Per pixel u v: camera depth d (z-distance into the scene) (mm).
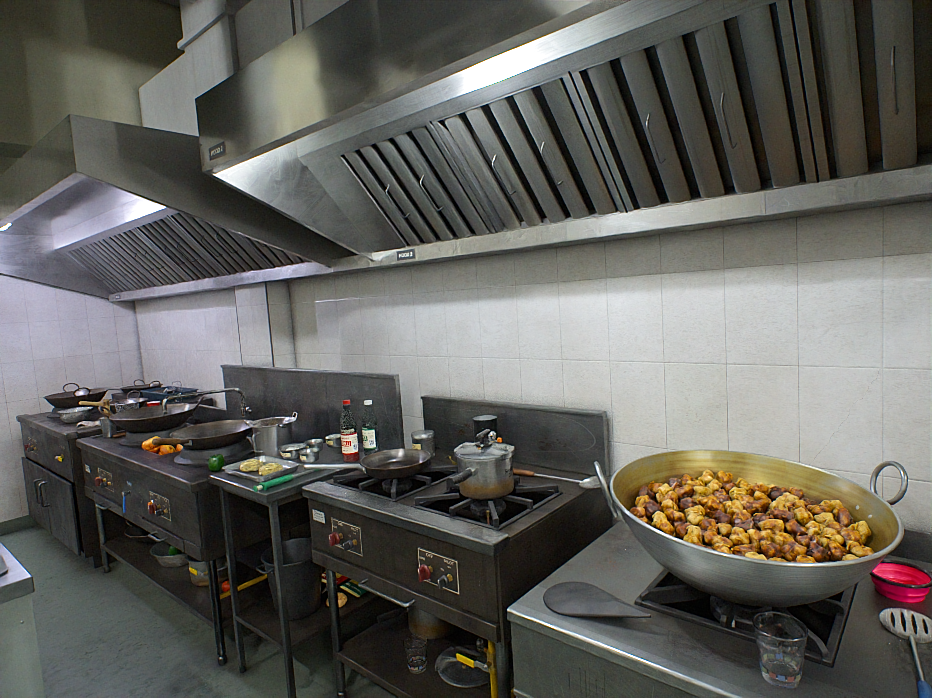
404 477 2232
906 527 1520
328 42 1429
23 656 1469
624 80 1451
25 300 4359
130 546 3418
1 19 2798
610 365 2036
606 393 2059
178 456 2808
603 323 2036
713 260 1766
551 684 1305
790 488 1496
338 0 2056
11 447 4301
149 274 3967
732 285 1738
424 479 2082
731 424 1786
